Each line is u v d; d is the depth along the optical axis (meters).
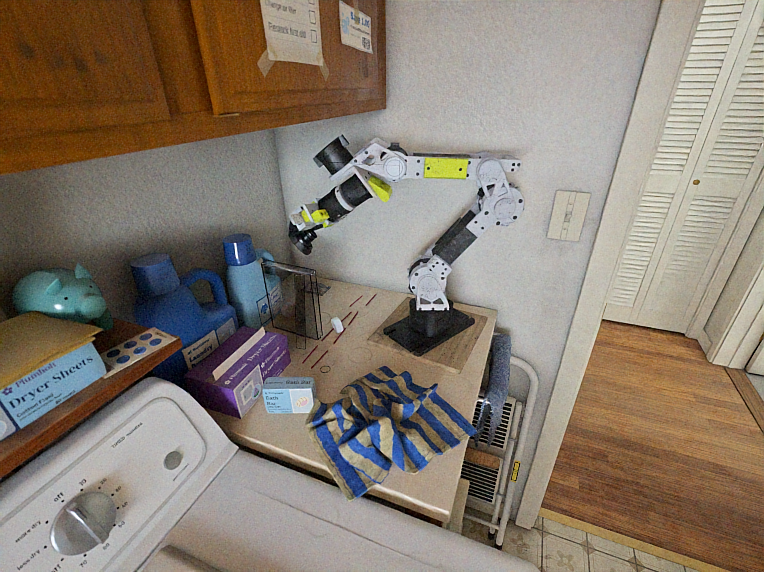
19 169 0.279
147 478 0.529
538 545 1.344
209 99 0.426
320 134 0.996
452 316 0.969
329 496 0.575
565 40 0.720
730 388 2.013
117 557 0.481
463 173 0.721
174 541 0.520
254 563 0.495
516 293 0.996
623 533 1.376
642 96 0.705
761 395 1.966
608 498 1.492
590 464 1.625
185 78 0.393
